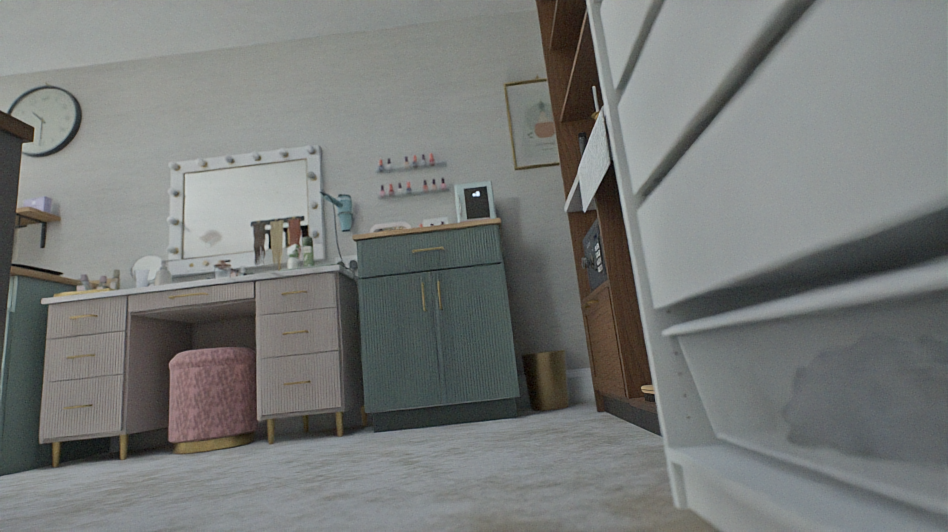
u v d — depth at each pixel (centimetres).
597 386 192.6
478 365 210.5
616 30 77.0
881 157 29.1
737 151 45.2
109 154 295.5
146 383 226.9
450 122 289.5
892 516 36.9
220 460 176.5
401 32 303.4
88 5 263.3
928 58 25.5
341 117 293.4
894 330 73.1
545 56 231.5
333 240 278.0
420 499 90.6
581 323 262.2
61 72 308.7
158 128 297.6
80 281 231.6
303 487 113.0
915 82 26.4
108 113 301.2
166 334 244.3
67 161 295.8
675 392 72.8
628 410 159.6
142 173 291.9
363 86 297.0
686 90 54.5
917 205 27.1
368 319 216.5
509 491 89.4
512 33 299.7
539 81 290.6
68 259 283.0
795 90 36.2
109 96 303.6
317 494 104.1
